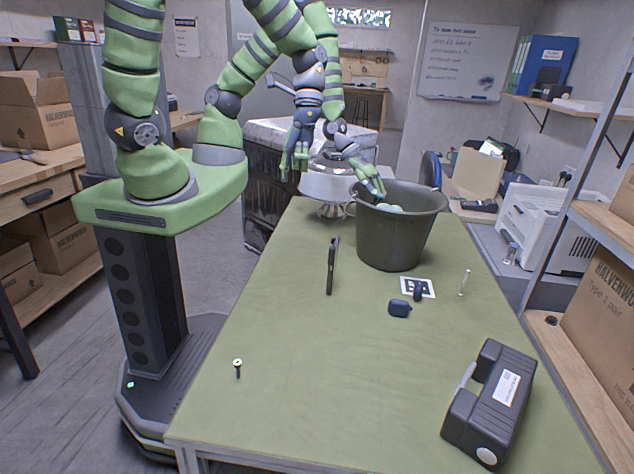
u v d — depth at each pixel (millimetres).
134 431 1226
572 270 1279
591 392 956
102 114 899
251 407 683
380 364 800
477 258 1270
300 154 730
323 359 802
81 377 1617
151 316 1224
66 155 1647
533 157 2350
